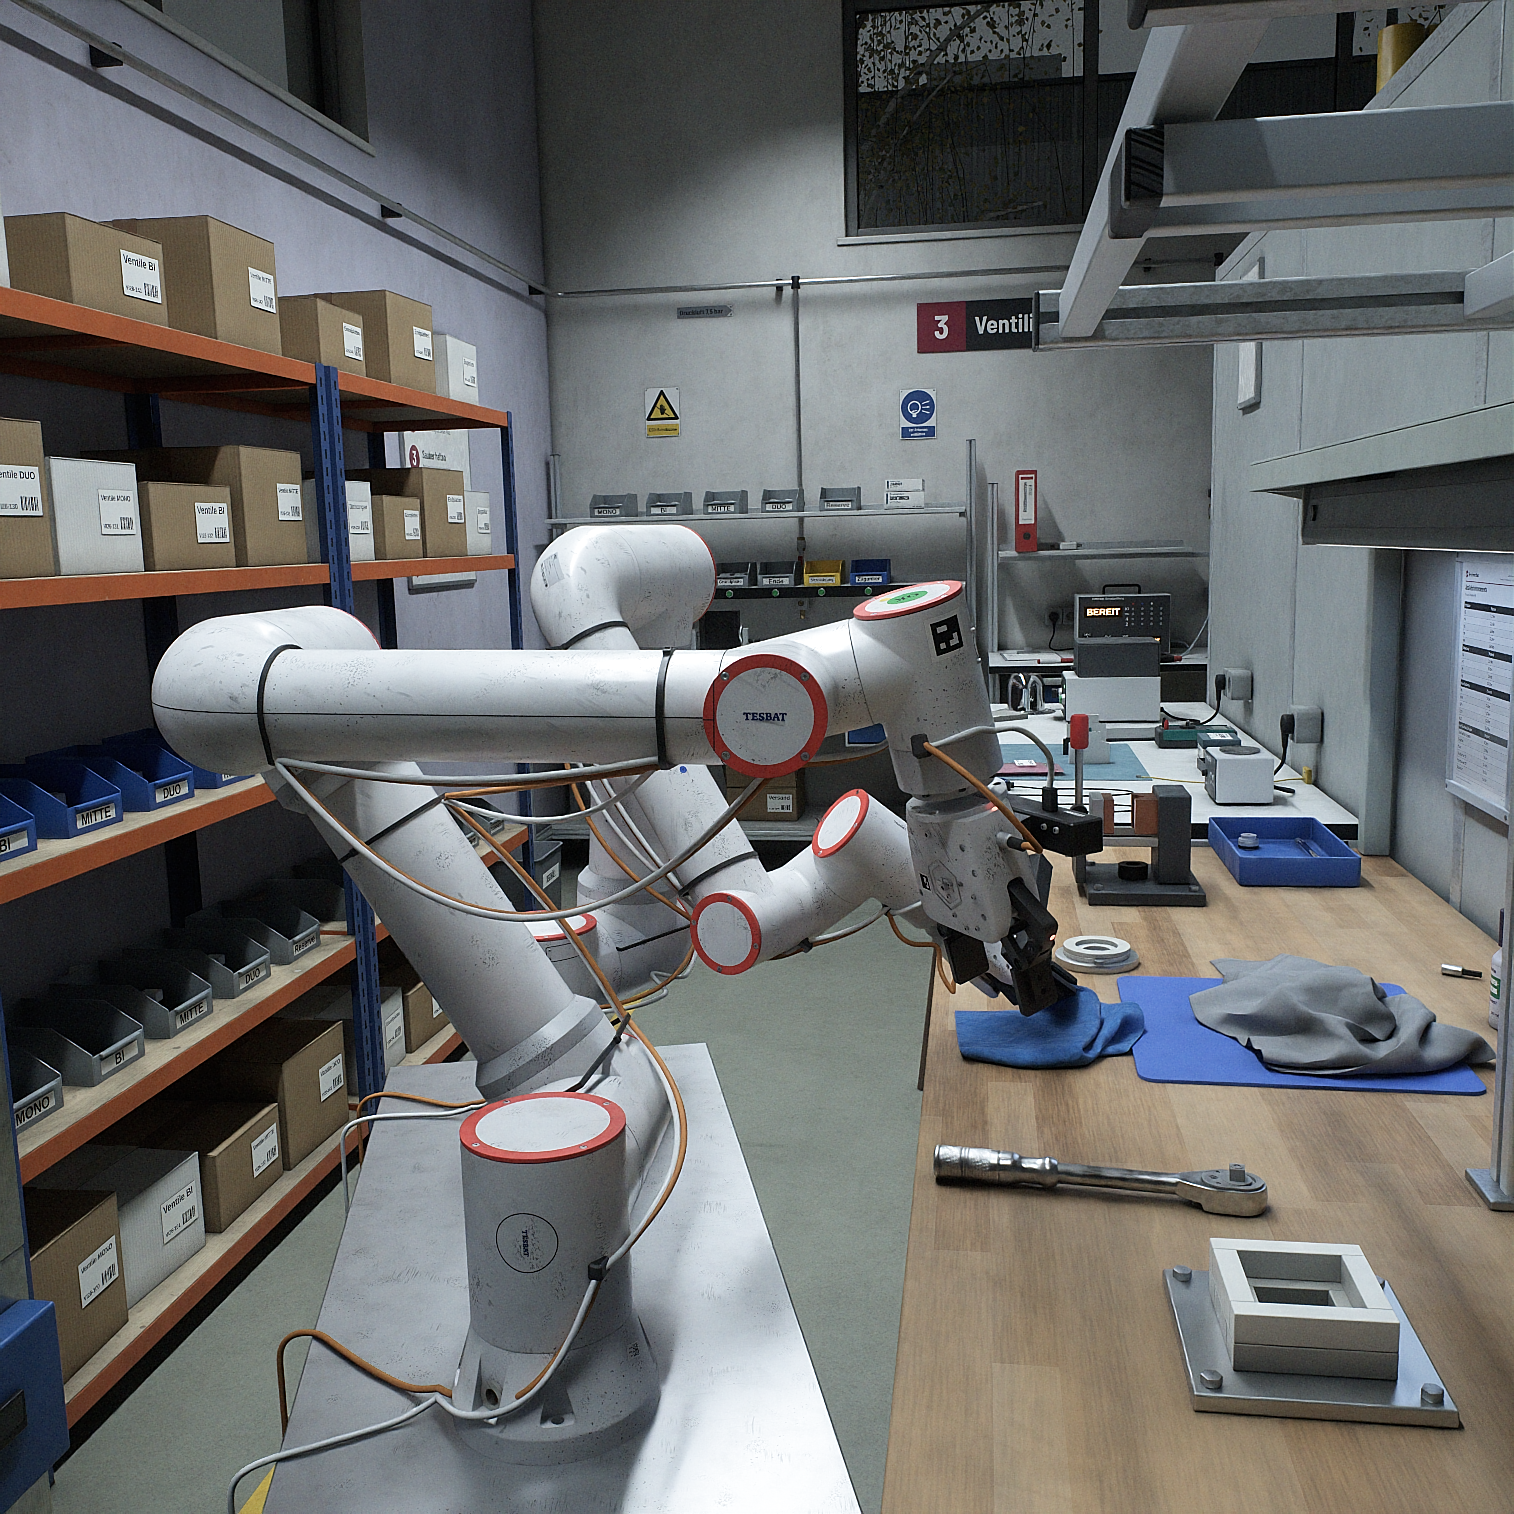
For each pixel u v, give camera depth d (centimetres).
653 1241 126.6
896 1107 352.8
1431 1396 83.7
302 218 395.6
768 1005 432.0
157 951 284.3
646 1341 105.3
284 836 384.5
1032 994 105.0
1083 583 601.1
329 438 314.1
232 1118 291.0
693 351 611.2
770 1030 410.1
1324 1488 78.4
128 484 248.5
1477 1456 80.7
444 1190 137.7
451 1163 143.7
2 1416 164.4
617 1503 92.3
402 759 95.8
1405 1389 85.1
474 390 418.6
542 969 112.3
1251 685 344.6
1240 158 48.9
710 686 89.9
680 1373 106.5
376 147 444.3
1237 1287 89.8
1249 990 152.4
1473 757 186.7
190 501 265.7
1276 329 102.9
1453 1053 135.9
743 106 592.8
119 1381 244.7
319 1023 323.6
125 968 276.7
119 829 239.0
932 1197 113.9
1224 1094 132.9
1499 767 177.4
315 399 309.9
